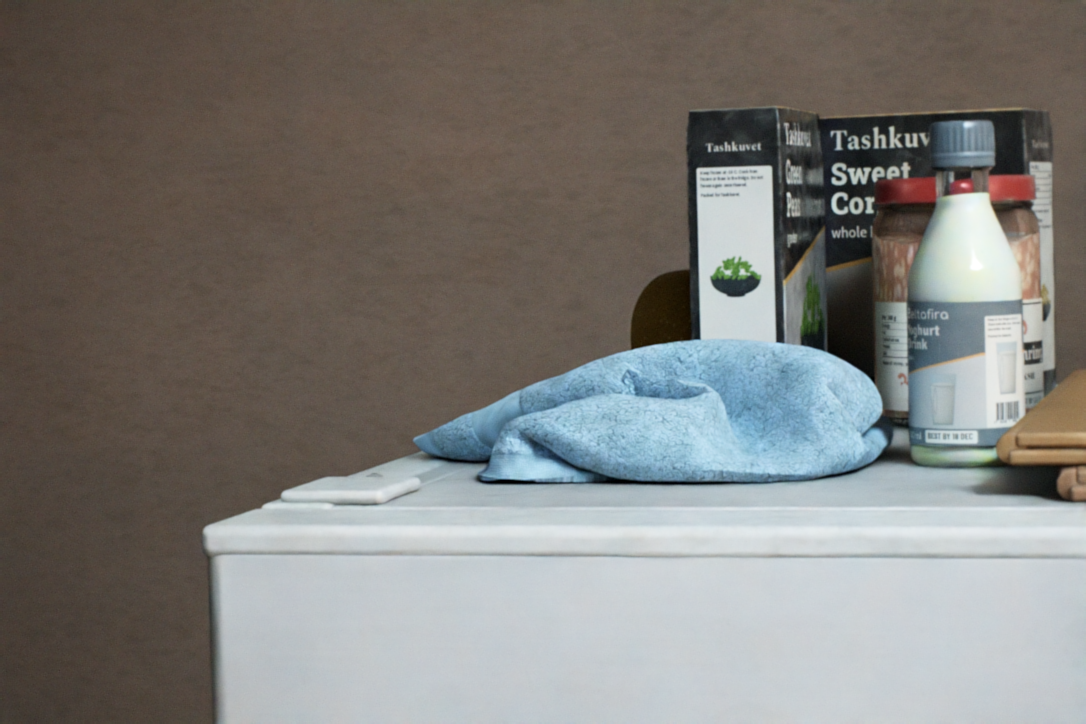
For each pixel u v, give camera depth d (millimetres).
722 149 1252
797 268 1279
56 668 1747
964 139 1100
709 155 1254
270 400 1697
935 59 1578
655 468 1063
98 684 1740
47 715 1751
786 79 1601
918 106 1582
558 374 1649
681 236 1623
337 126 1674
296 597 956
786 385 1084
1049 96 1563
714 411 1077
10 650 1754
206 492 1712
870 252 1409
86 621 1739
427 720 947
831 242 1420
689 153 1257
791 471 1064
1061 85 1561
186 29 1695
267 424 1699
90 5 1711
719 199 1254
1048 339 1396
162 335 1713
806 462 1066
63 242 1726
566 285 1644
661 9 1617
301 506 1026
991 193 1274
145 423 1720
